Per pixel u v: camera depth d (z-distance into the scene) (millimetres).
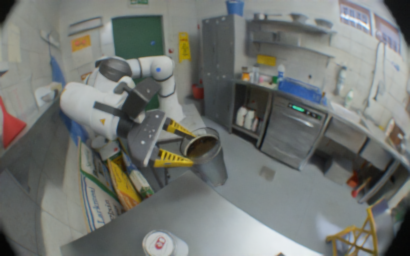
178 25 1856
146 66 595
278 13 1048
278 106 1217
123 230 237
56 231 140
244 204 1086
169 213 299
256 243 210
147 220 275
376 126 491
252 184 1270
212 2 1586
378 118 475
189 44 2217
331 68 907
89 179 551
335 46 721
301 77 1302
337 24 529
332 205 761
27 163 115
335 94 995
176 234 248
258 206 1042
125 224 254
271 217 915
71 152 670
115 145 1268
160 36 1818
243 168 1472
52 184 278
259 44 1518
